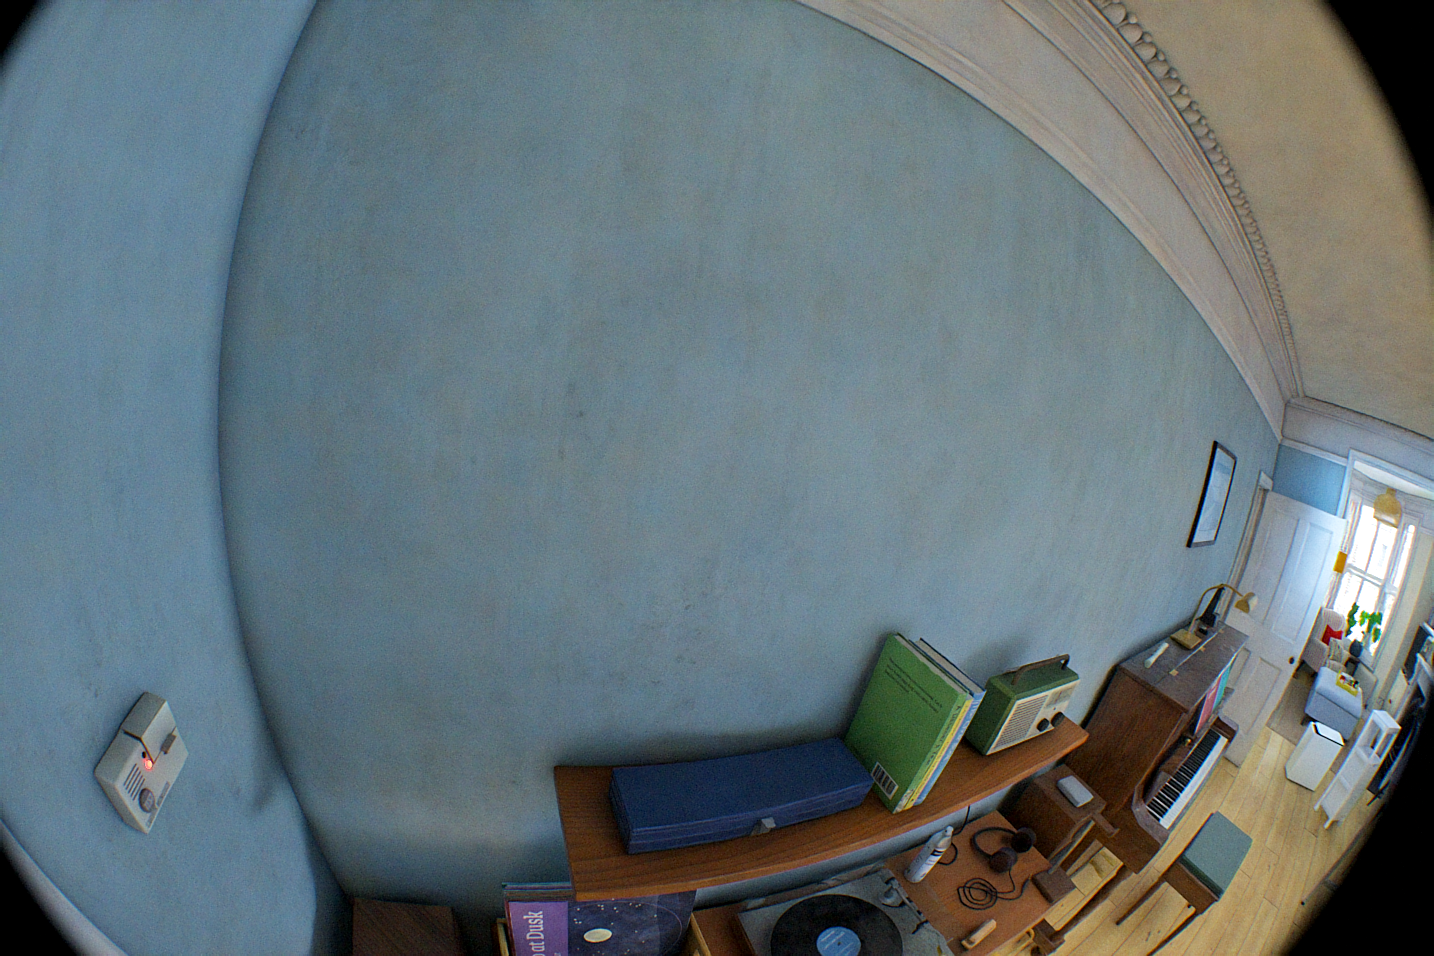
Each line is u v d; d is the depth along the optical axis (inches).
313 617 20.21
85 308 6.94
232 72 10.10
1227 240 36.52
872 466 26.76
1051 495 32.82
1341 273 20.47
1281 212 23.44
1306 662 91.84
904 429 26.83
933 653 27.95
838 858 38.40
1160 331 34.74
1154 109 25.45
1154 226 31.77
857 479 26.66
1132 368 33.74
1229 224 33.35
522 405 21.09
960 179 24.33
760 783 24.28
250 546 18.52
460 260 18.90
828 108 21.35
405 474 20.27
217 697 15.40
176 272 11.62
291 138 14.94
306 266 16.85
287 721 20.72
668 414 22.95
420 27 15.24
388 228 17.63
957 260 25.43
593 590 23.96
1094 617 41.35
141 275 9.51
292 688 20.49
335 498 19.50
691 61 19.12
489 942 29.92
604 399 22.01
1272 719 75.11
